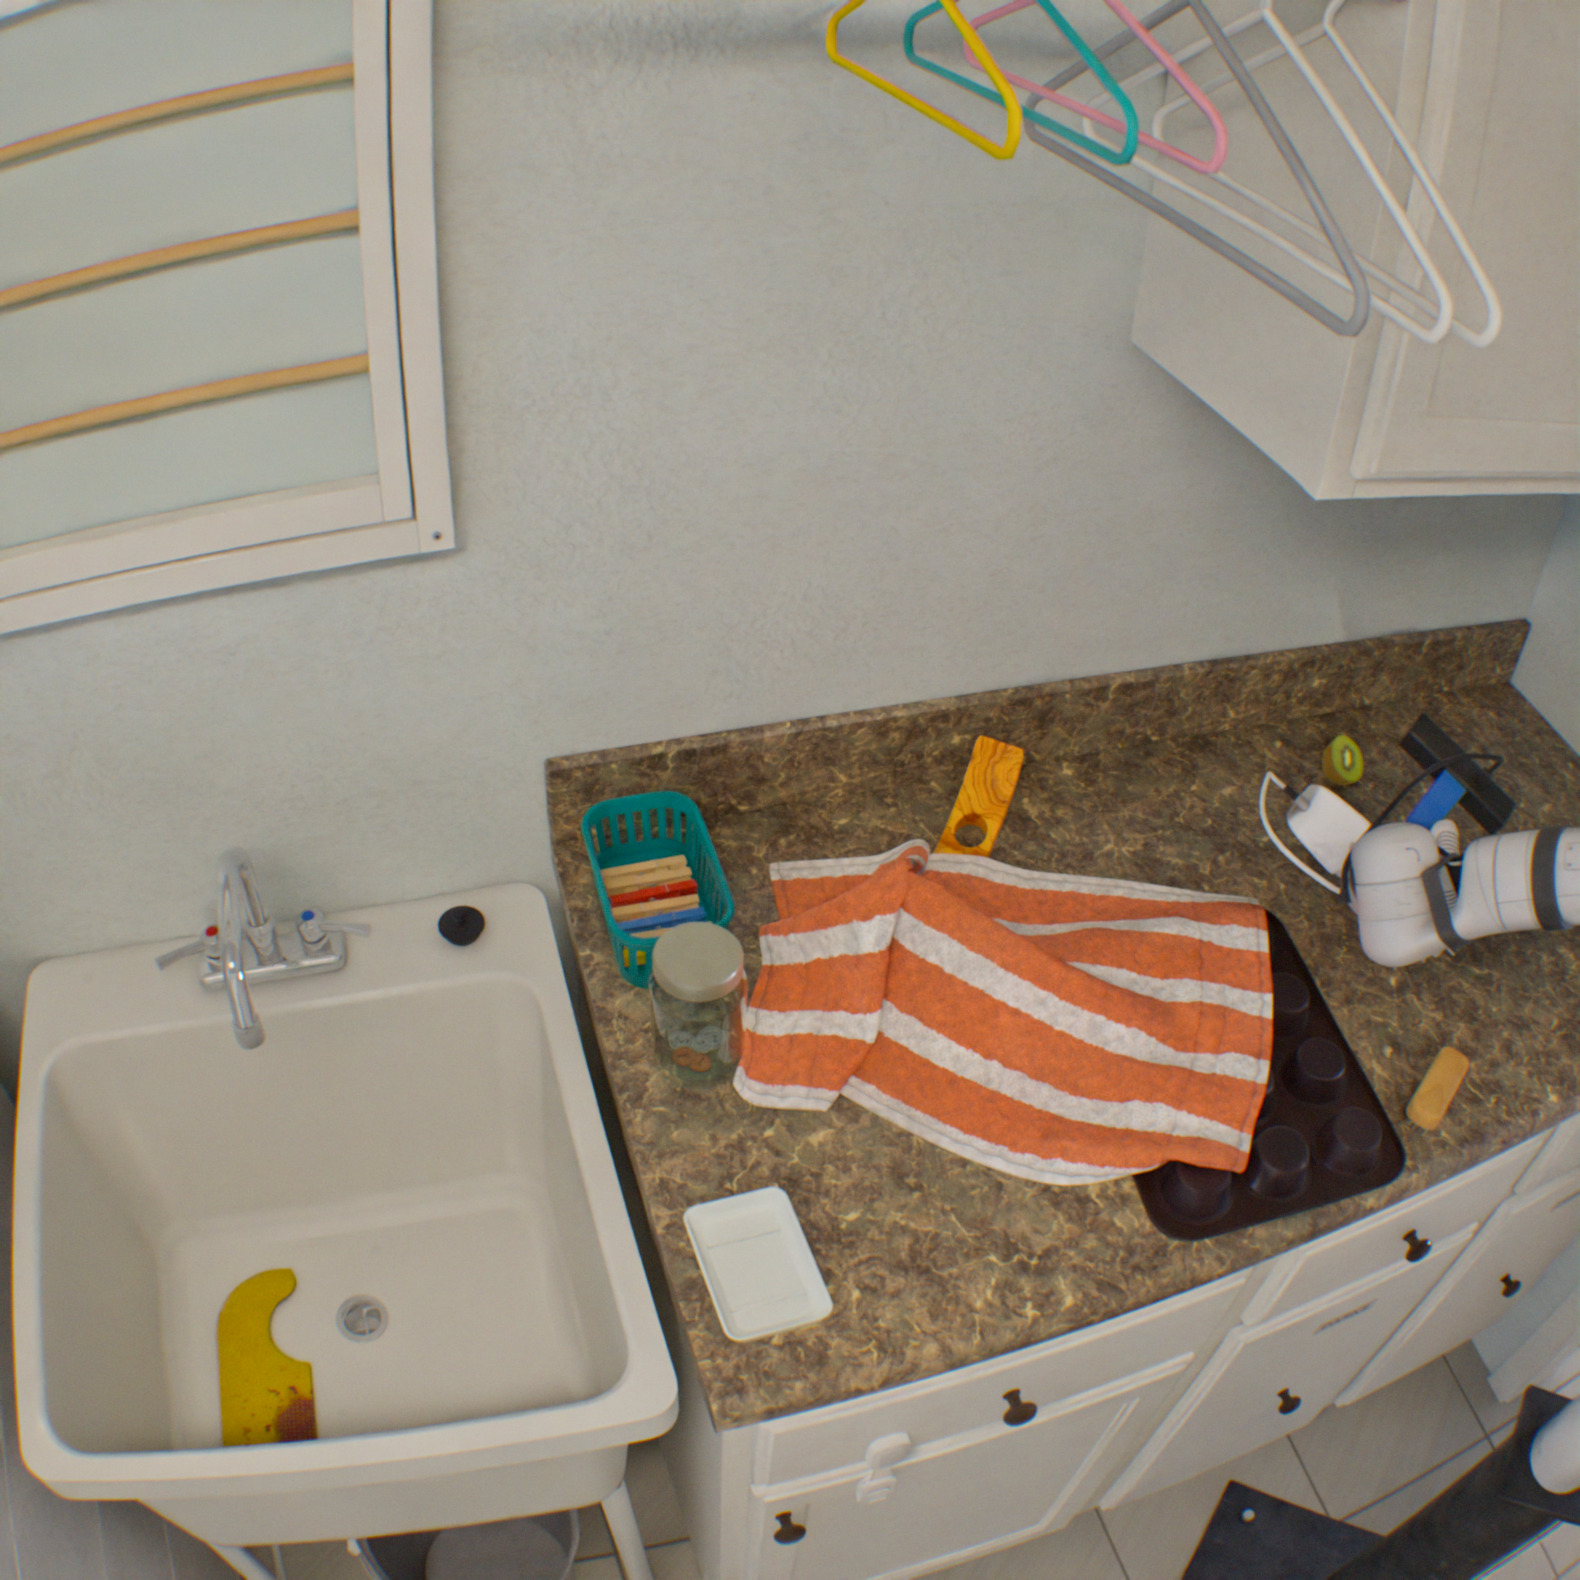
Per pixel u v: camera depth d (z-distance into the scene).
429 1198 1.420
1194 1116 1.069
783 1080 1.114
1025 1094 1.119
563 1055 1.196
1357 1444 1.717
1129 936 1.223
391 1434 0.897
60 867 1.161
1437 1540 1.079
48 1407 0.860
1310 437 0.937
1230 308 0.998
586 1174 1.102
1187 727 1.498
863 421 1.142
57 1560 0.866
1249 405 1.005
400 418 0.974
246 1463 0.855
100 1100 1.197
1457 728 1.568
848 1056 1.123
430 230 0.881
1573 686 1.543
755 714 1.318
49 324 0.834
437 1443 0.896
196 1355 1.232
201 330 0.891
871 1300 0.968
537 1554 1.570
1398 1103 1.119
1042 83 0.970
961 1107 1.106
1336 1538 1.581
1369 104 0.761
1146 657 1.432
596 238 0.961
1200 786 1.447
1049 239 1.072
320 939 1.231
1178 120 0.992
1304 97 0.827
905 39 0.784
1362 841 0.921
